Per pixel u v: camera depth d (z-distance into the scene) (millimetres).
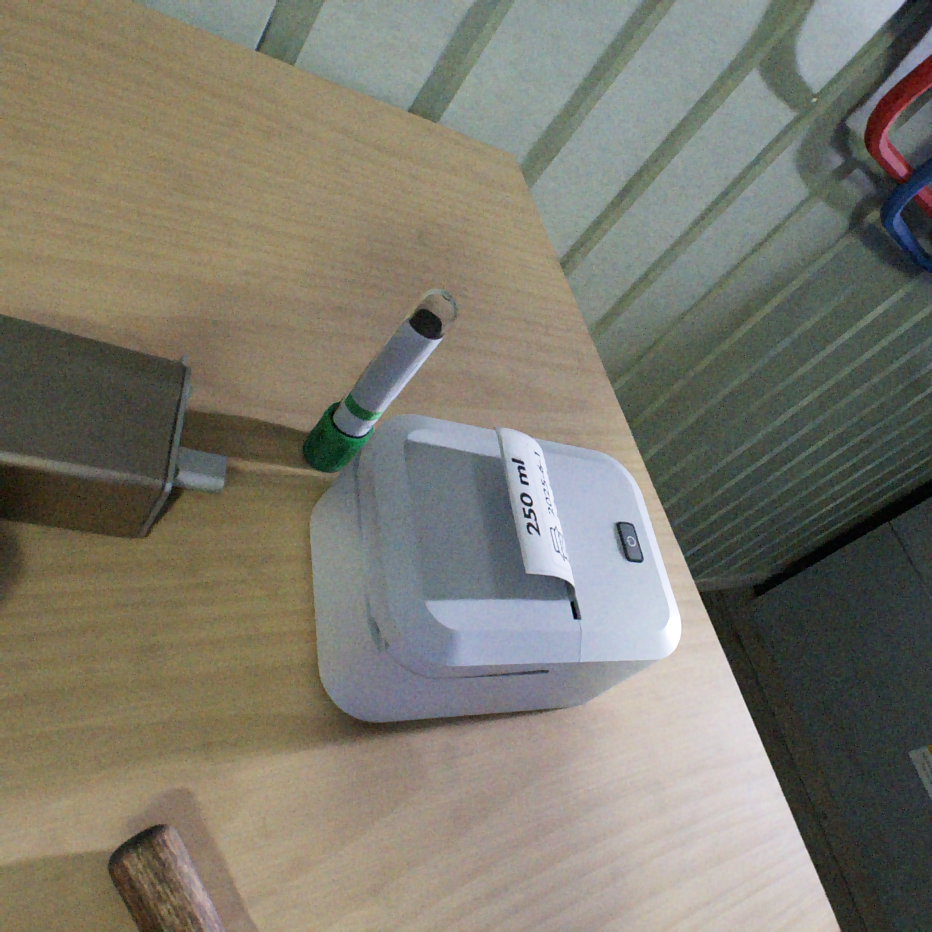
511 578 231
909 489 1701
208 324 274
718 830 295
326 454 264
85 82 299
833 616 1733
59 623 196
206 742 202
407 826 223
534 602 231
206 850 189
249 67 368
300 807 208
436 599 210
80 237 260
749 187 619
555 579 242
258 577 235
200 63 347
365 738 229
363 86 427
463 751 247
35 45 293
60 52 299
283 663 226
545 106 481
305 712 222
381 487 223
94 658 196
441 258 382
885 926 1585
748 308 782
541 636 227
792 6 492
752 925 281
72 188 269
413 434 237
